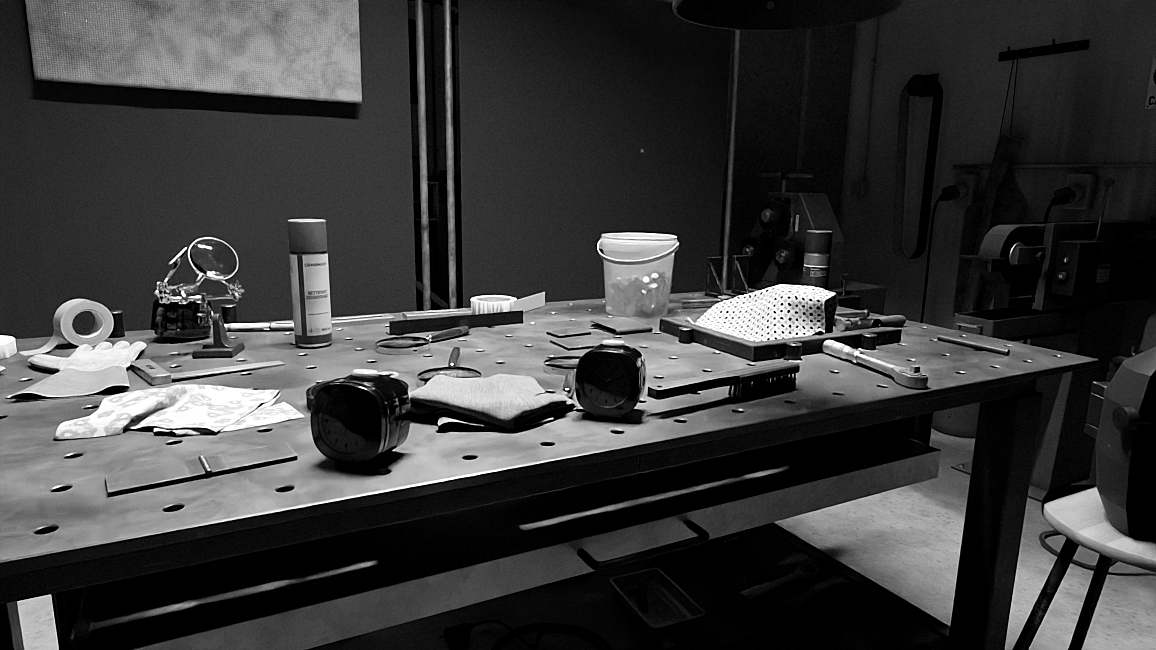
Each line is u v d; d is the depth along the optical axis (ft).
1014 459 4.705
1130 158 9.963
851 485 4.014
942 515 8.707
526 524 3.673
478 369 4.058
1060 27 10.606
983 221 11.397
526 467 2.725
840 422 3.873
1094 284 8.593
